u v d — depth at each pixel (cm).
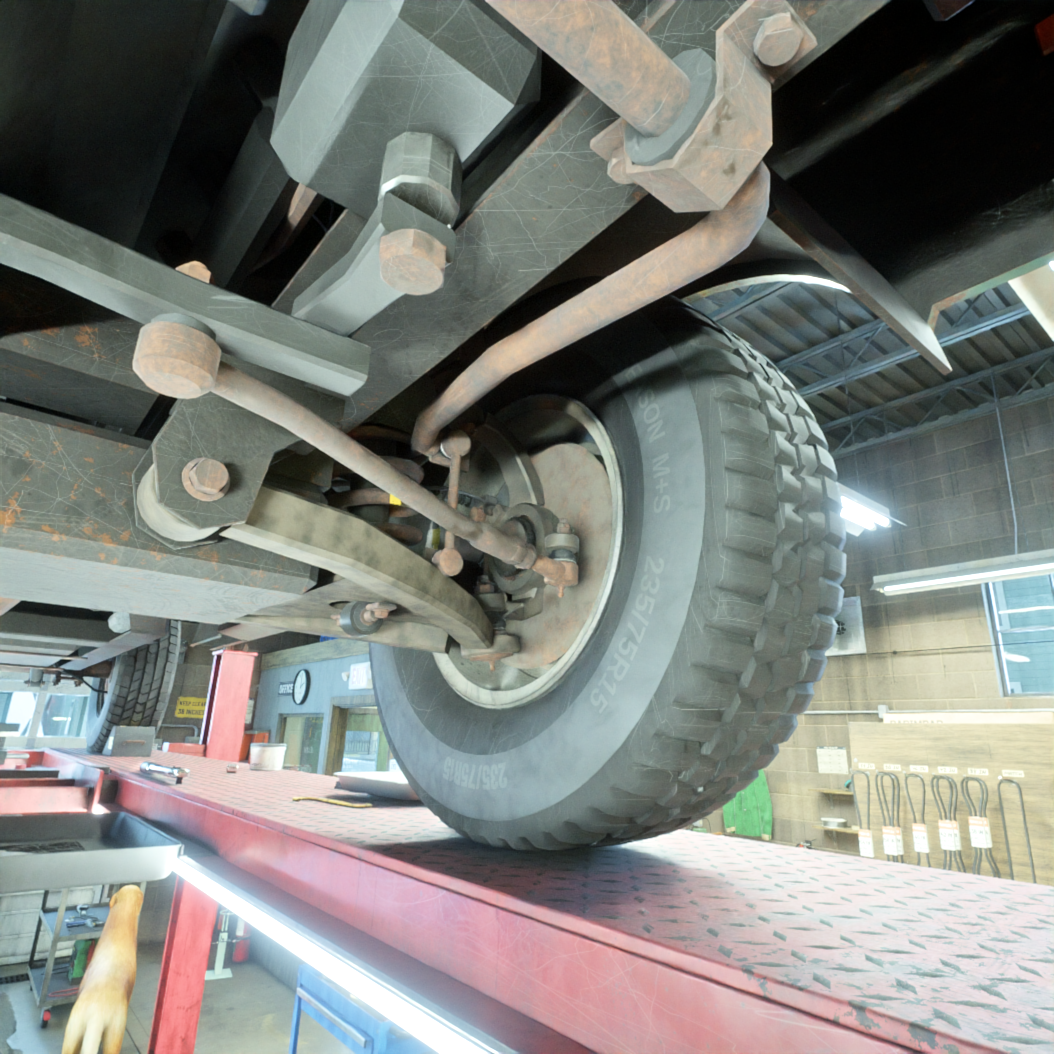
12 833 133.3
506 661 89.2
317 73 30.6
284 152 34.4
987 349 479.2
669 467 64.7
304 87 31.5
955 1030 31.5
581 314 39.9
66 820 139.5
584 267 106.6
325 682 587.0
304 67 31.8
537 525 85.9
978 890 64.0
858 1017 34.0
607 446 75.9
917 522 573.3
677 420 65.4
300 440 50.6
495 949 55.5
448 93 30.1
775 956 41.8
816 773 593.6
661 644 61.1
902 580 502.9
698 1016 40.6
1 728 181.3
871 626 584.2
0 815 135.9
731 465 61.3
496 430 89.7
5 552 46.0
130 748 277.9
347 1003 259.8
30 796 171.7
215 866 102.8
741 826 629.8
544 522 85.3
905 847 306.4
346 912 75.3
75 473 47.1
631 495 69.3
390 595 60.7
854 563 607.8
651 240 98.5
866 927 49.3
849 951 43.3
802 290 418.5
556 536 72.6
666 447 65.5
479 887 58.8
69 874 98.7
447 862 69.1
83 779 193.7
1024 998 36.0
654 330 71.2
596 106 29.3
